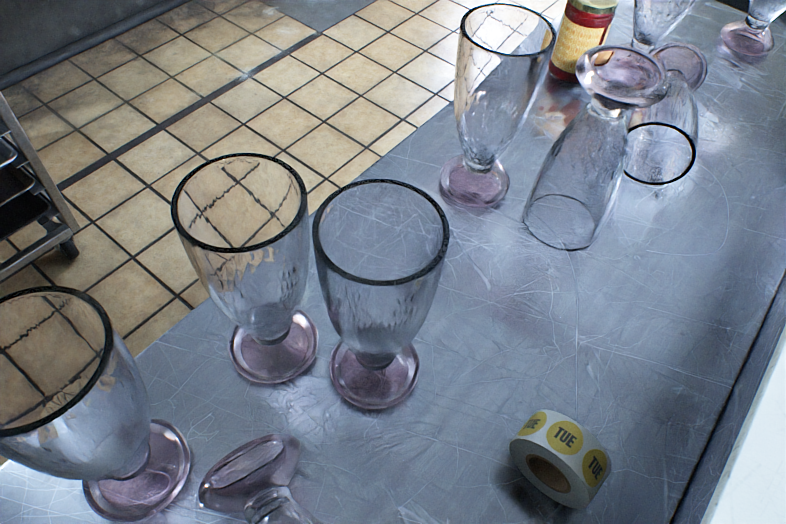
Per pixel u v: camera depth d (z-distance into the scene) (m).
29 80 2.071
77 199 1.746
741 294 0.559
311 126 2.006
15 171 1.374
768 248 0.598
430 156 0.651
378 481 0.433
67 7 2.091
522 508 0.427
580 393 0.486
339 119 2.037
